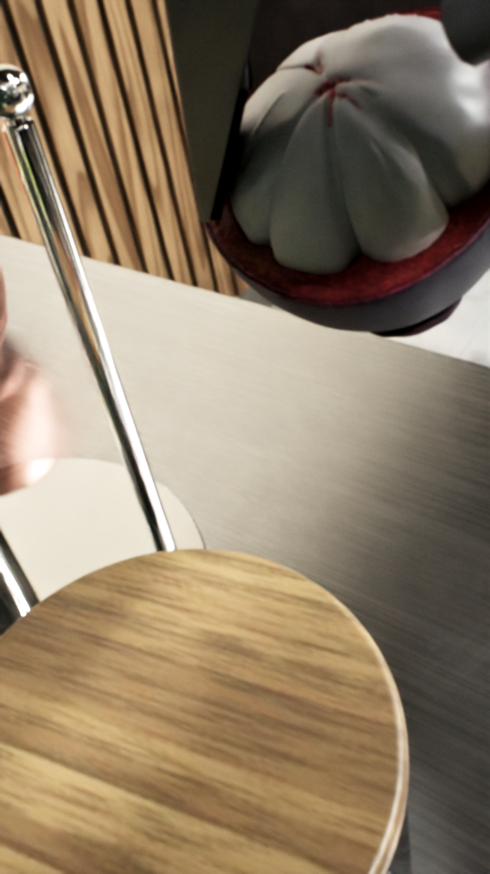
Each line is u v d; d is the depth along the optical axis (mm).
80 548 371
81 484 399
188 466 402
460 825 267
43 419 446
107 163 1452
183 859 178
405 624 321
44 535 380
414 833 268
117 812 188
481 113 139
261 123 150
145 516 300
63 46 1305
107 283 529
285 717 196
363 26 151
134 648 217
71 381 464
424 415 398
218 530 371
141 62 1460
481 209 139
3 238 594
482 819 267
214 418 422
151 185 1556
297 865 173
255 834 179
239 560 231
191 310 492
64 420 442
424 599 328
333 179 141
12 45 1232
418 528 352
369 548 349
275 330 464
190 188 1647
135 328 489
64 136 1359
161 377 453
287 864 174
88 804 190
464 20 88
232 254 159
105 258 1517
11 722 208
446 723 291
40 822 189
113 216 1501
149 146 1522
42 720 207
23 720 208
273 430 409
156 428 425
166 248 1644
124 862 180
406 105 137
